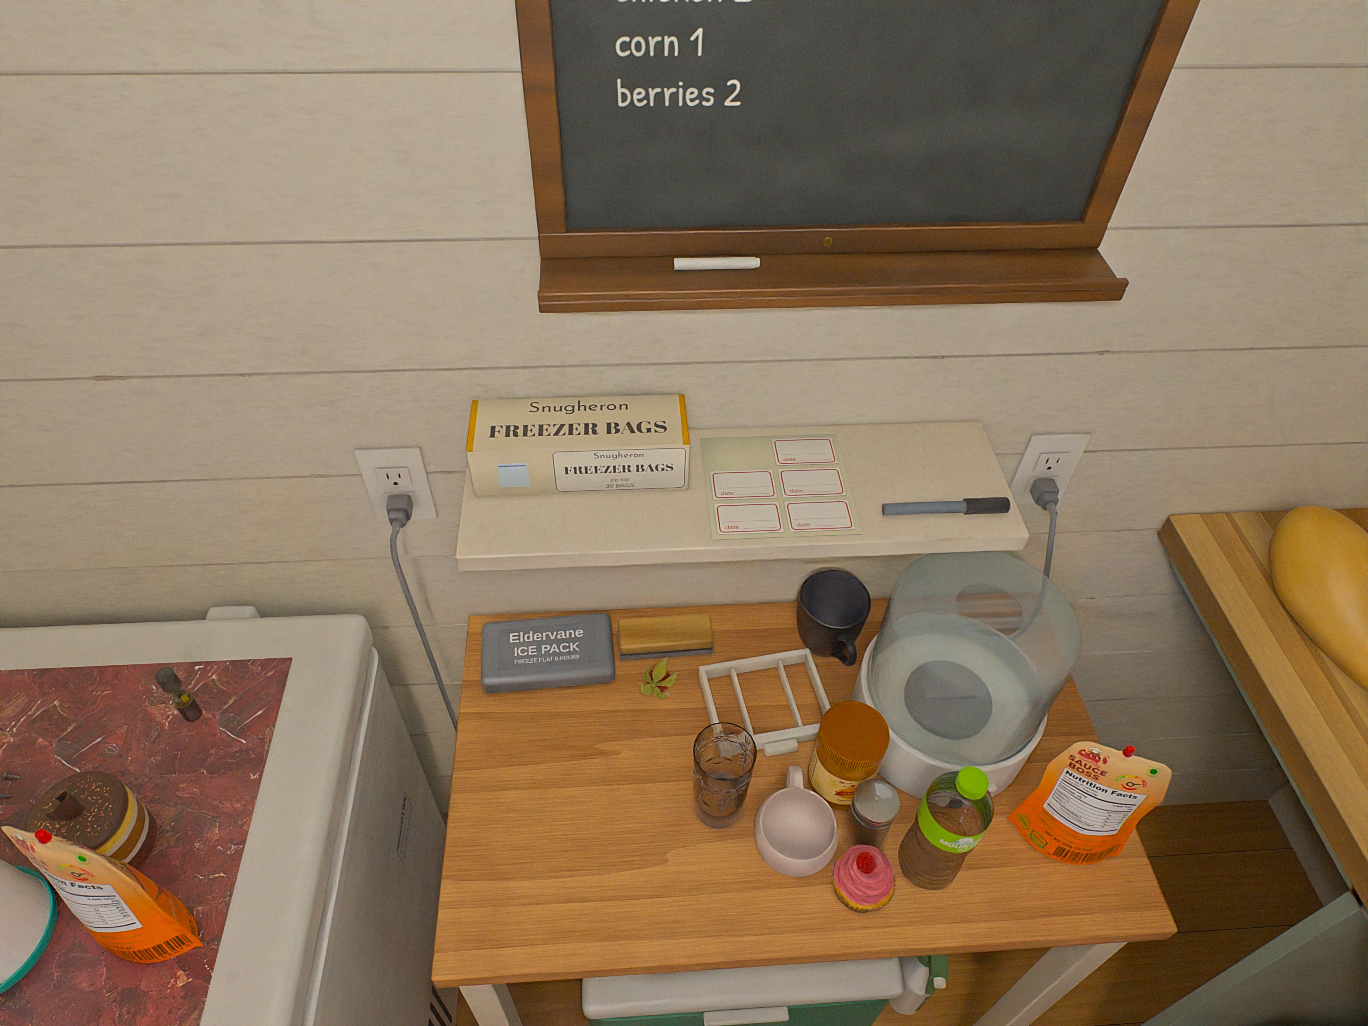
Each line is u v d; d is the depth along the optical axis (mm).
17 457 961
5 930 775
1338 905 940
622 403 922
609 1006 1271
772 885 982
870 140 756
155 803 912
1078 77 729
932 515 916
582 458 889
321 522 1065
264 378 906
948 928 956
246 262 811
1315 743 943
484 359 907
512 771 1064
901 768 1015
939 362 950
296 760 949
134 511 1031
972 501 908
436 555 1127
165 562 1099
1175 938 1673
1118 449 1070
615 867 991
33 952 803
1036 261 824
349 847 979
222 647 1040
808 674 1161
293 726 975
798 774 1005
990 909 970
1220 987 1134
